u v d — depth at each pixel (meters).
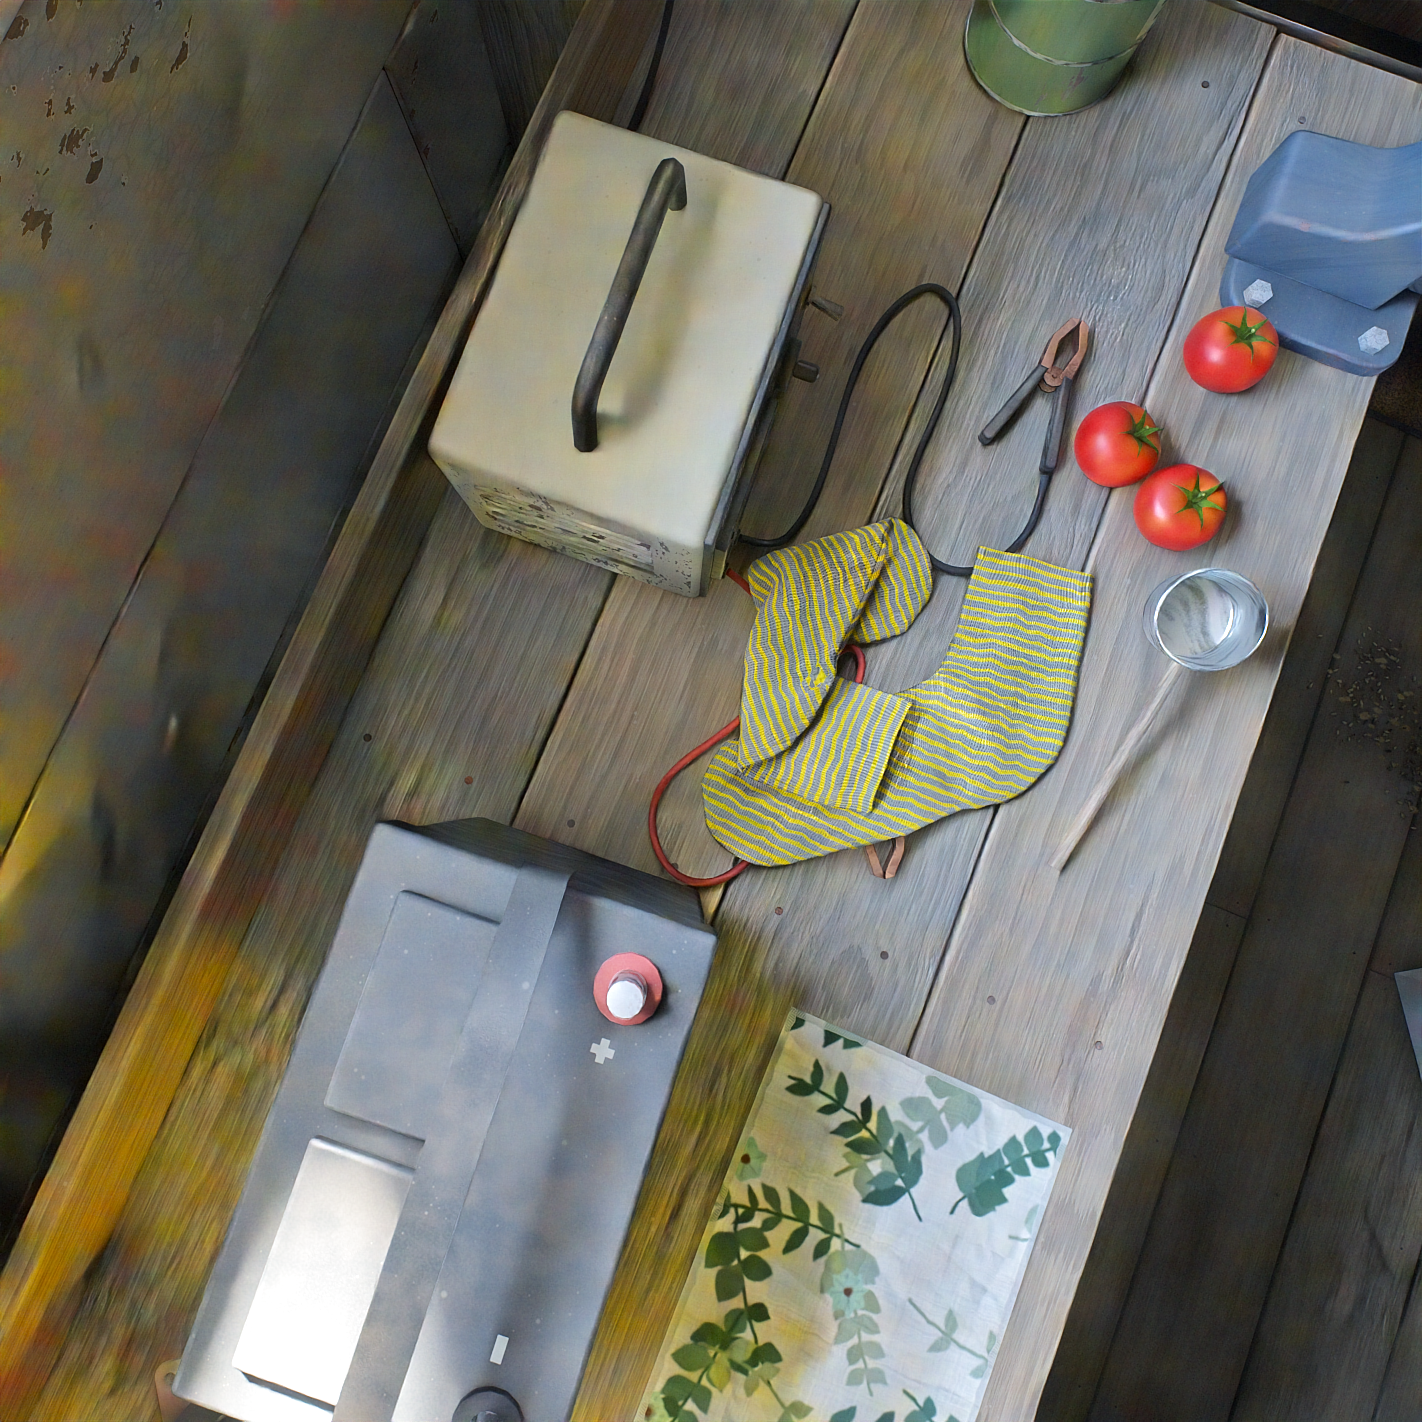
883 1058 0.589
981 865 0.604
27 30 0.339
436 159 0.657
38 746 0.493
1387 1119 1.431
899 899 0.601
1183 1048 1.441
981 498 0.633
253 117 0.467
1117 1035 0.592
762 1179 0.580
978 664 0.607
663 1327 0.570
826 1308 0.570
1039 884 0.603
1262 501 0.634
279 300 0.546
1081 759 0.612
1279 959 1.458
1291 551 0.630
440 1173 0.346
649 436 0.481
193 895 0.516
